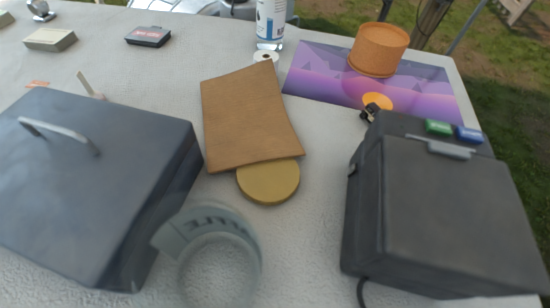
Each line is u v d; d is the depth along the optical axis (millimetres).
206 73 496
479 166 210
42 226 208
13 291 250
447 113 431
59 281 259
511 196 190
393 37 475
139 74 496
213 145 371
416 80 490
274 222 307
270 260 279
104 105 306
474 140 233
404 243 169
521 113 1486
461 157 212
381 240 183
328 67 511
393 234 173
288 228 302
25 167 247
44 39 549
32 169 245
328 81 482
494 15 2452
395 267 190
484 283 164
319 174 351
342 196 329
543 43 2096
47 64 525
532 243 166
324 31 2090
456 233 172
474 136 233
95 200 225
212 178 346
